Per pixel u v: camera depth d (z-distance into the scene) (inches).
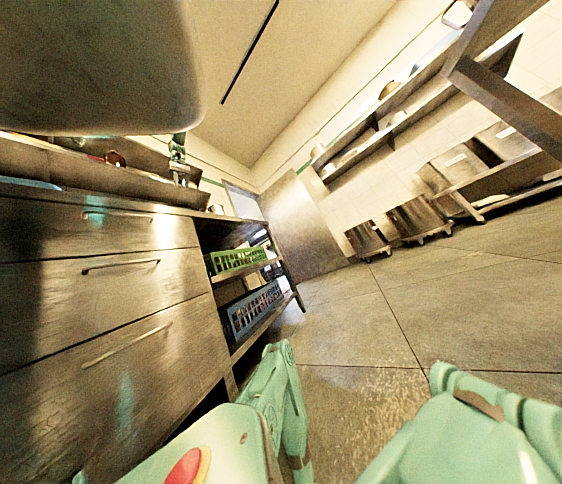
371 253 57.00
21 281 10.05
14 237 10.68
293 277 95.14
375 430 10.83
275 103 85.38
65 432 8.76
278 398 8.11
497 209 50.68
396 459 3.73
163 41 9.24
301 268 90.16
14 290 9.71
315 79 82.60
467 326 15.42
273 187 103.66
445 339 15.12
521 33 41.86
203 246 40.01
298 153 97.37
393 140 62.96
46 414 8.61
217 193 70.90
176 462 5.25
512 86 14.77
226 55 59.88
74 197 14.26
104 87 9.83
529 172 47.05
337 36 69.30
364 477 3.60
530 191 38.87
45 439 8.27
